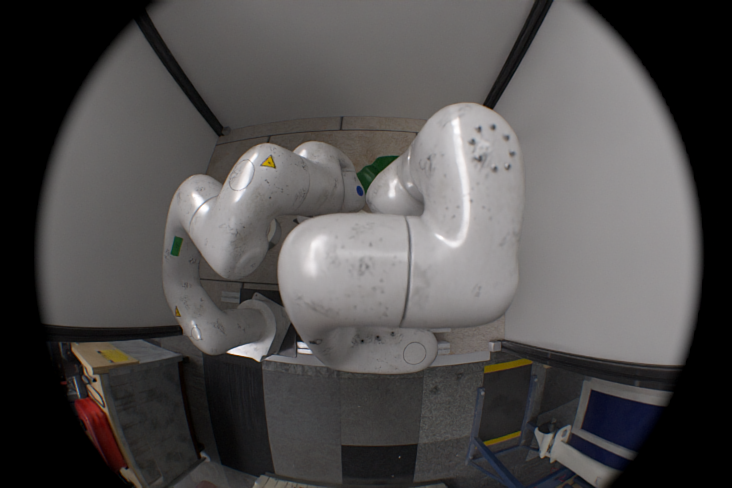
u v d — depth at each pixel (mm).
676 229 89
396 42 424
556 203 385
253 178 185
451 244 122
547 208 418
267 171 187
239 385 1175
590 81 188
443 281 121
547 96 332
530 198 482
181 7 158
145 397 673
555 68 267
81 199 188
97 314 242
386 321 134
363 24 368
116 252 321
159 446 601
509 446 1071
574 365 276
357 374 1213
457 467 1054
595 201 269
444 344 553
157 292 477
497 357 1227
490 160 107
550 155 380
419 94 614
